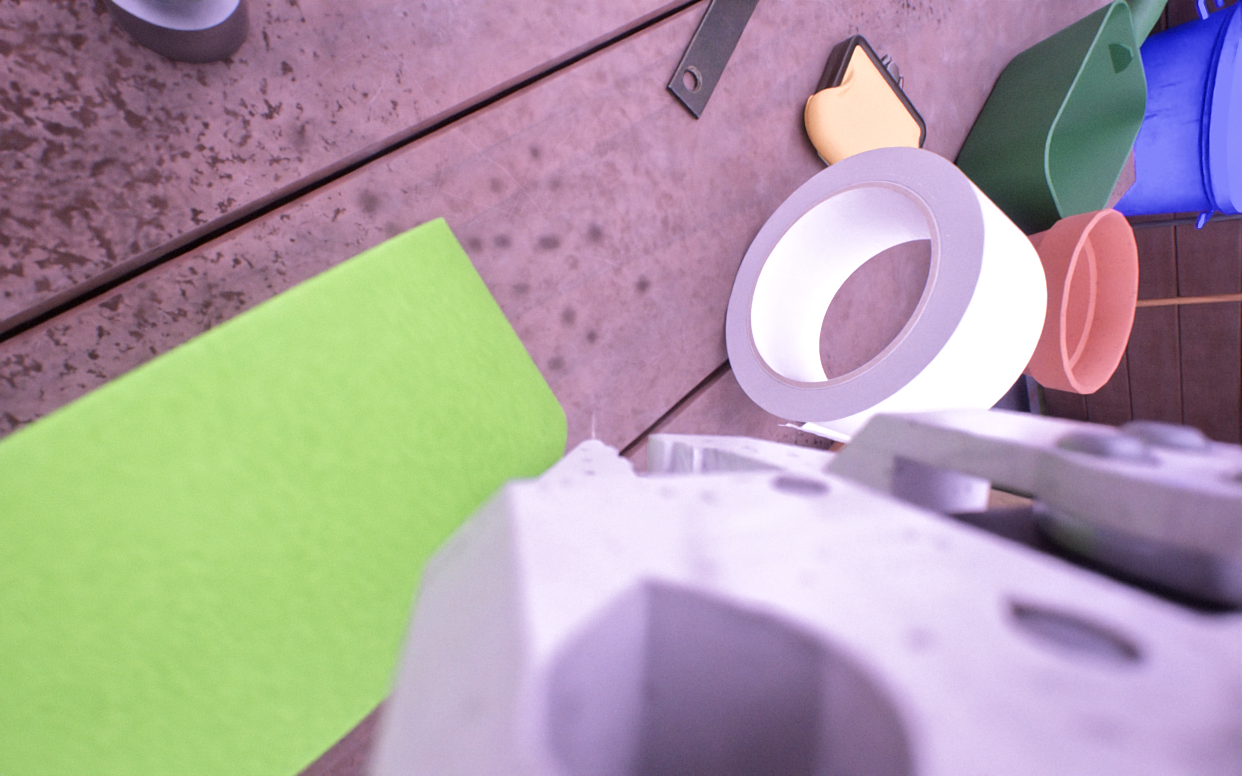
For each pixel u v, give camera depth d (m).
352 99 0.159
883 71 0.265
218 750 0.060
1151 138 1.266
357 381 0.068
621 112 0.206
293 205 0.155
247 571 0.059
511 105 0.184
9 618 0.050
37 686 0.053
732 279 0.246
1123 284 0.300
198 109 0.141
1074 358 0.309
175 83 0.138
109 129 0.133
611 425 0.222
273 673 0.062
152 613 0.055
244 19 0.136
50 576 0.051
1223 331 1.802
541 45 0.186
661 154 0.217
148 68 0.135
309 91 0.153
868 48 0.257
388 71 0.163
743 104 0.236
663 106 0.215
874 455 0.057
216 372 0.057
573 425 0.212
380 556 0.068
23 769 0.055
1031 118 0.289
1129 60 0.320
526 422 0.094
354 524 0.066
